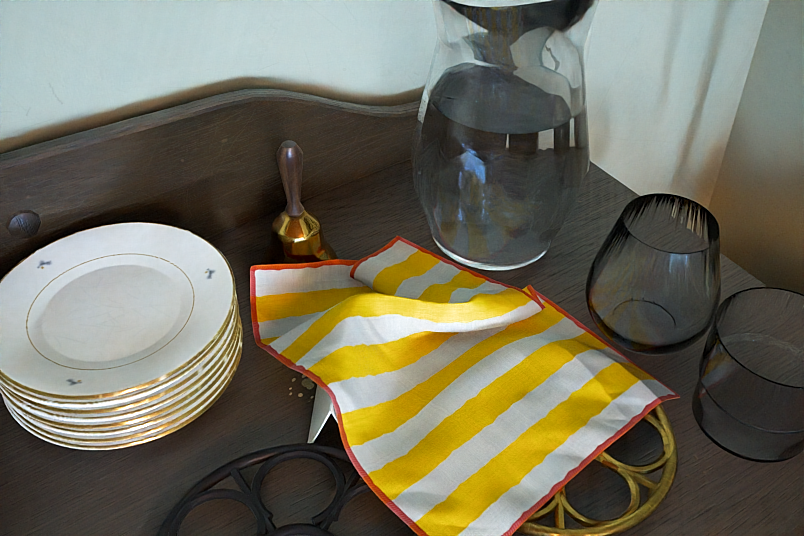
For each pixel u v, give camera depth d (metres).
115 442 0.539
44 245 0.622
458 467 0.526
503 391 0.572
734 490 0.535
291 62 0.703
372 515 0.521
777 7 1.041
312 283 0.658
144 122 0.616
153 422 0.535
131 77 0.630
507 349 0.599
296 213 0.642
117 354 0.541
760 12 1.051
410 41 0.762
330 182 0.749
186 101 0.668
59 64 0.593
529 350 0.597
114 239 0.613
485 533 0.497
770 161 1.136
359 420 0.545
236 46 0.666
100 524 0.514
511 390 0.573
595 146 1.011
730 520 0.519
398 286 0.645
